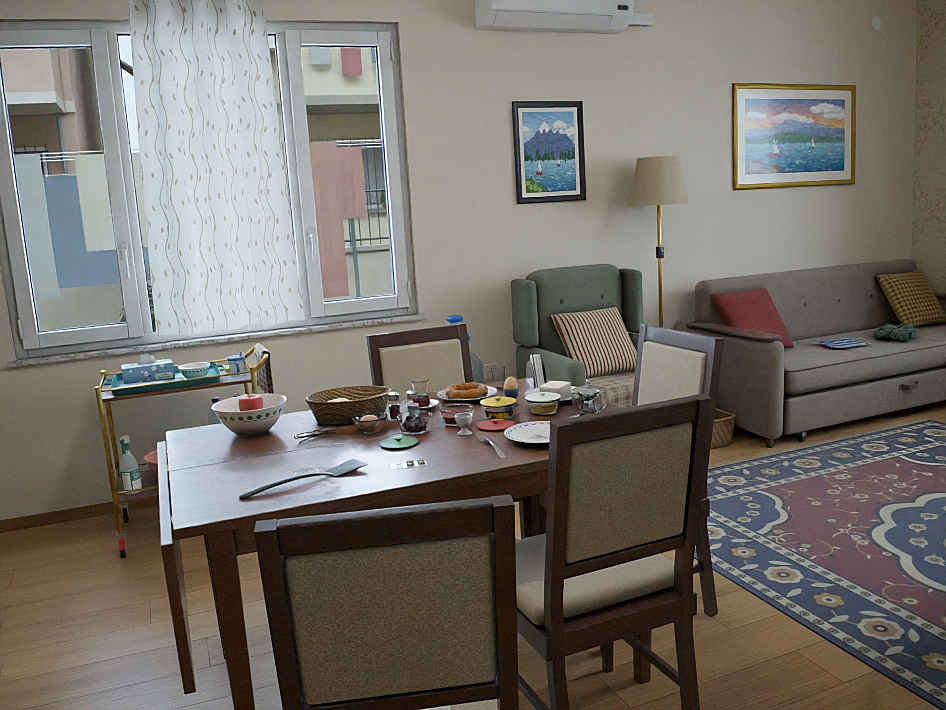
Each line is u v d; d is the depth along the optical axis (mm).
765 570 2882
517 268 4492
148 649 2597
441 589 1240
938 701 2065
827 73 5116
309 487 1856
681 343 2573
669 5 4600
